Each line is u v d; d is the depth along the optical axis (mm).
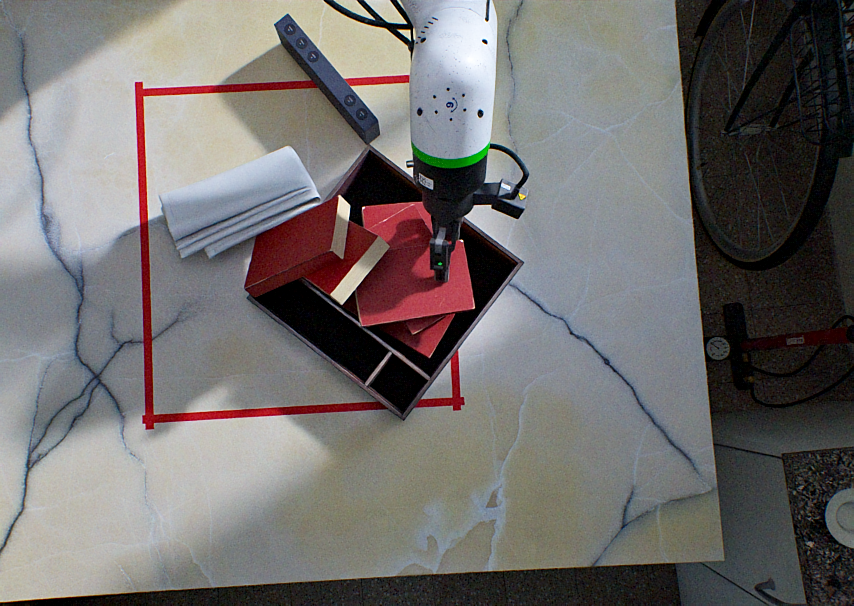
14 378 1145
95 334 1152
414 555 1119
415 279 1046
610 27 1199
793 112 2049
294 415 1139
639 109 1186
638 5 1202
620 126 1183
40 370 1146
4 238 1166
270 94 1188
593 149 1179
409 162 916
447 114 814
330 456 1133
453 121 821
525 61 1193
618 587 1952
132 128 1183
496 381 1144
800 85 2004
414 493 1128
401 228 1078
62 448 1135
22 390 1144
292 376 1145
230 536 1122
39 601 1950
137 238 1166
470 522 1124
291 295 1152
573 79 1190
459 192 906
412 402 1081
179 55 1194
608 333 1151
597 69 1192
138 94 1188
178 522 1124
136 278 1160
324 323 1148
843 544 1085
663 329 1152
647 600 1949
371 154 1131
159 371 1146
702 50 1887
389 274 1042
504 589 1951
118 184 1174
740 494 1395
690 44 2093
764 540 1318
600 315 1154
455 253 1059
